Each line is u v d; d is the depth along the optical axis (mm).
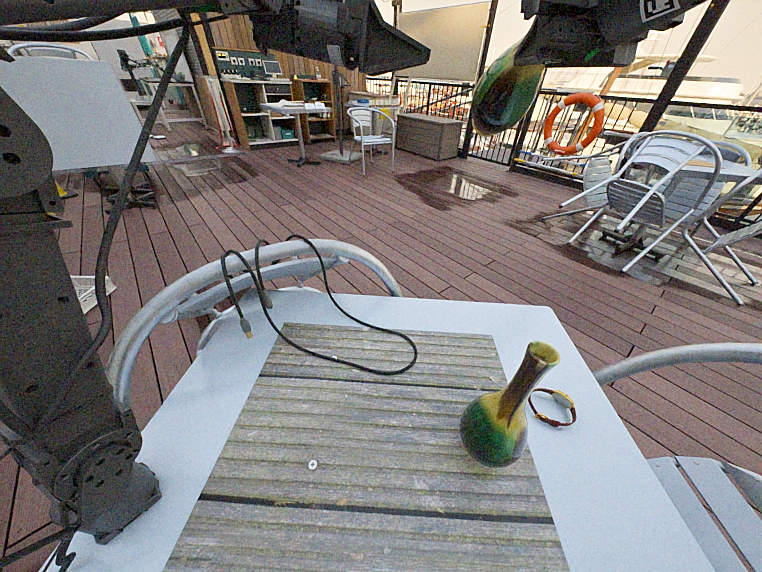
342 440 361
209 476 322
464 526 297
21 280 171
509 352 493
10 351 175
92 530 259
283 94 4400
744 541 444
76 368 200
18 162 149
